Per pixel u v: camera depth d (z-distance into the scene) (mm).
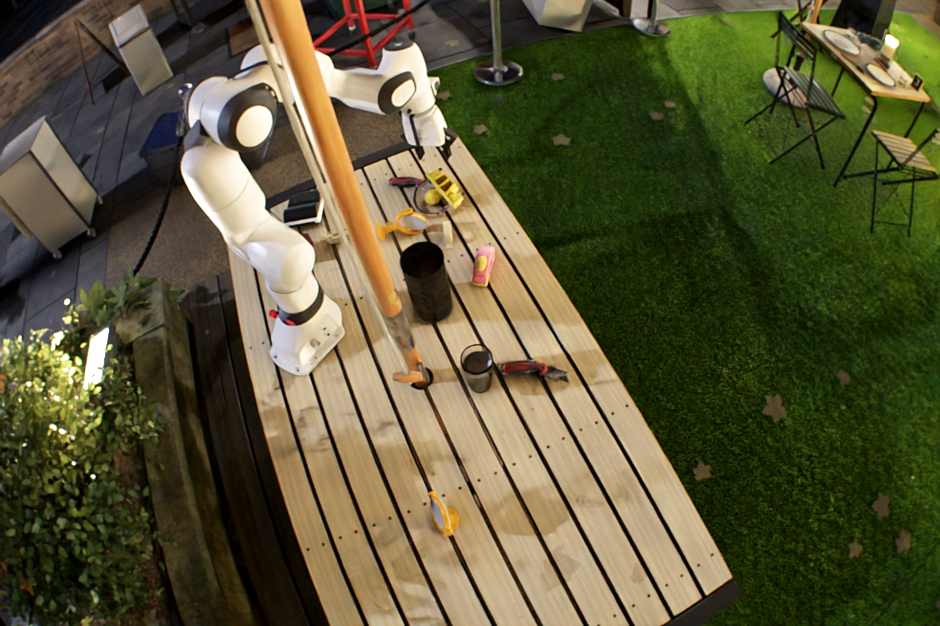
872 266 2104
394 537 993
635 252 2246
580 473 1039
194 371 1597
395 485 1053
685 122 2717
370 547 984
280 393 1180
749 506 1623
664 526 976
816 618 1330
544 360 1181
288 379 1197
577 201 2422
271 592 1185
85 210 2538
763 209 2345
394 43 992
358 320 1272
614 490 1012
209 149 718
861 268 2115
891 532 1435
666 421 1837
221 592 1032
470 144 2677
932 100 3043
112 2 4174
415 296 1156
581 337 1204
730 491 1664
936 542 1342
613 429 1084
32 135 1975
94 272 2471
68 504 802
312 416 1145
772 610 1393
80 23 3148
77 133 3479
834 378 1836
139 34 3071
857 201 2357
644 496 998
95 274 2461
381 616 902
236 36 3835
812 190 2408
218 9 4420
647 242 2271
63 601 697
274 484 1355
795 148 2593
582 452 1072
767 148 2592
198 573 1024
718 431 1792
